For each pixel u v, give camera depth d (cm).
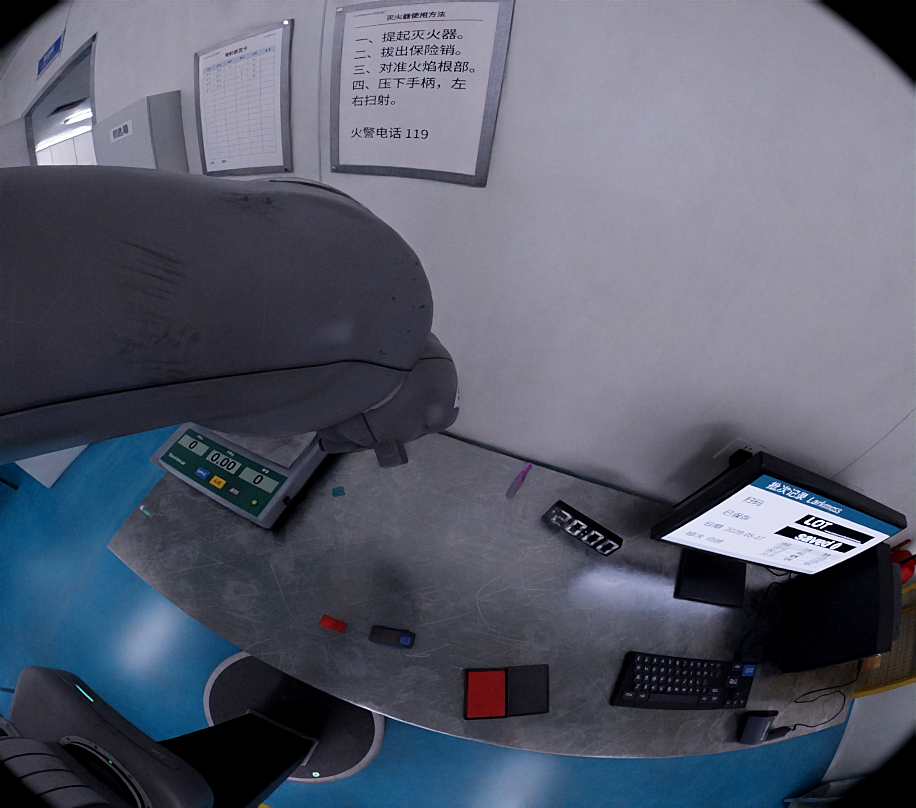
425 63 27.7
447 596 58.6
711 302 40.9
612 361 55.9
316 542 63.6
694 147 26.3
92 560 113.5
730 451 57.7
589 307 50.3
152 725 66.0
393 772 74.0
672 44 15.7
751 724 30.3
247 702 72.9
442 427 25.2
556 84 26.5
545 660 50.2
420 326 10.4
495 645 52.3
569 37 20.1
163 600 110.9
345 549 63.3
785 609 51.9
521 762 78.5
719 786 45.3
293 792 59.4
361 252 8.0
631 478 76.7
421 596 58.2
